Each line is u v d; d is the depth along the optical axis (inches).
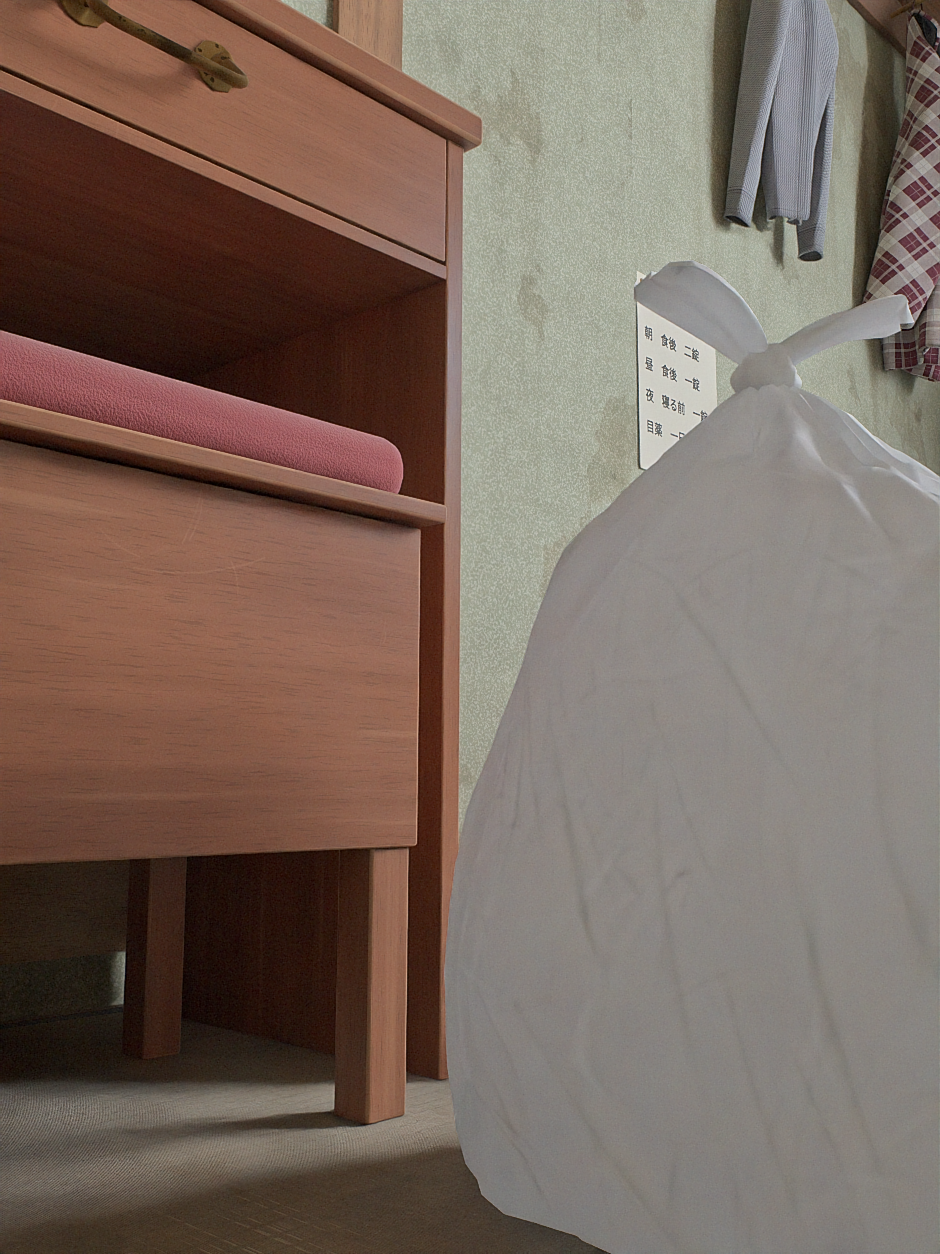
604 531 23.62
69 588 23.63
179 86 29.00
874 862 17.44
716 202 78.23
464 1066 21.87
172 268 34.65
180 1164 25.21
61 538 23.60
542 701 22.07
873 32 98.74
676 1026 18.37
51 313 38.03
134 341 40.41
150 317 38.31
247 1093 31.01
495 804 22.23
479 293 60.61
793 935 17.64
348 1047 28.77
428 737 33.98
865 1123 16.88
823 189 82.83
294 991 36.84
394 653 29.74
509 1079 20.27
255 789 26.41
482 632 58.64
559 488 63.93
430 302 35.71
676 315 24.54
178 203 30.76
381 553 29.72
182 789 25.08
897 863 17.35
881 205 96.96
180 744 25.14
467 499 58.68
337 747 28.18
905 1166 16.60
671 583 20.85
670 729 19.66
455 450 34.97
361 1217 22.20
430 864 33.44
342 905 29.40
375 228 33.34
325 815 27.75
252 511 26.99
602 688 20.79
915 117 93.71
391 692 29.56
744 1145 17.75
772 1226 17.52
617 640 20.94
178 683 25.23
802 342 24.68
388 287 35.89
